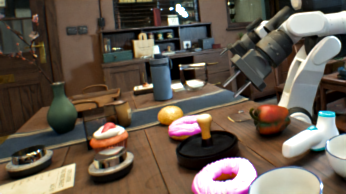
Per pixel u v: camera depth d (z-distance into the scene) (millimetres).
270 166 447
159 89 963
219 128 649
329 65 3985
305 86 1022
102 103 959
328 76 1877
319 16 710
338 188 365
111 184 411
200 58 2603
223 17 3384
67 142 598
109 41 2467
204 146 496
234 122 685
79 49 2419
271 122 560
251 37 1288
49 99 2257
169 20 2881
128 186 404
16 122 2108
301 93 1019
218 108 823
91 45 2484
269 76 3325
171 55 2424
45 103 2237
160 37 2797
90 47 2478
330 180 388
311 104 1030
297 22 692
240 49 1307
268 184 337
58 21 2314
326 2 978
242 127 645
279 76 3415
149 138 607
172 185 404
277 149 511
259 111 569
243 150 518
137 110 851
